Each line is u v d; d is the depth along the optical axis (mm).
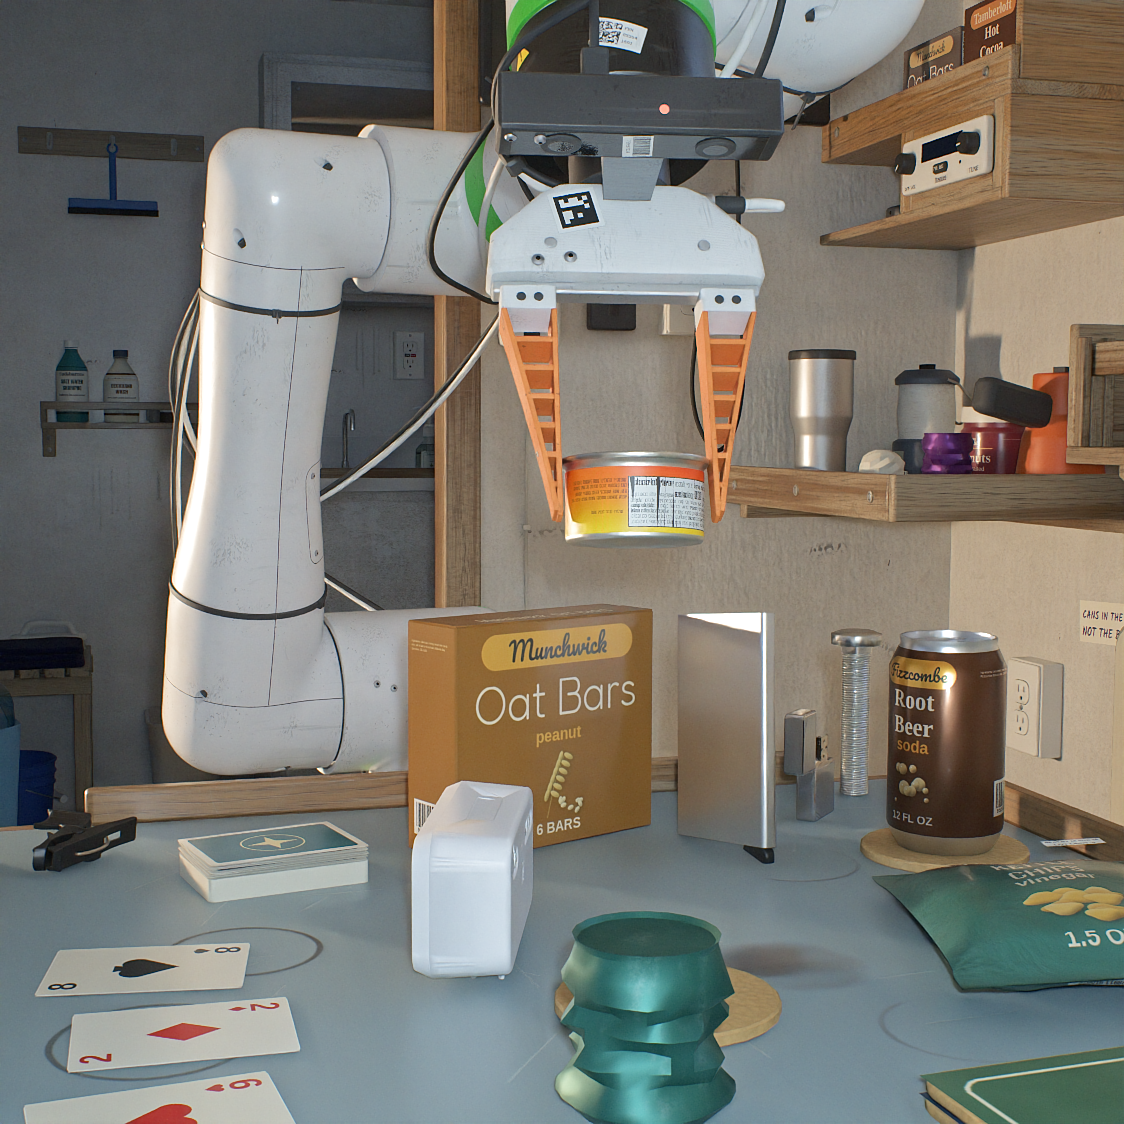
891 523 2260
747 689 931
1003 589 2155
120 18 3809
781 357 2196
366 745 1339
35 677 3499
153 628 3939
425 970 707
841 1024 673
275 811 1036
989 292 2176
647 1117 560
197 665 1276
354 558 3607
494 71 1971
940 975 735
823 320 2208
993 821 919
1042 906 723
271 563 1252
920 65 2148
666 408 2157
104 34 3803
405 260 1201
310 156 1166
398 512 3626
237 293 1177
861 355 2228
